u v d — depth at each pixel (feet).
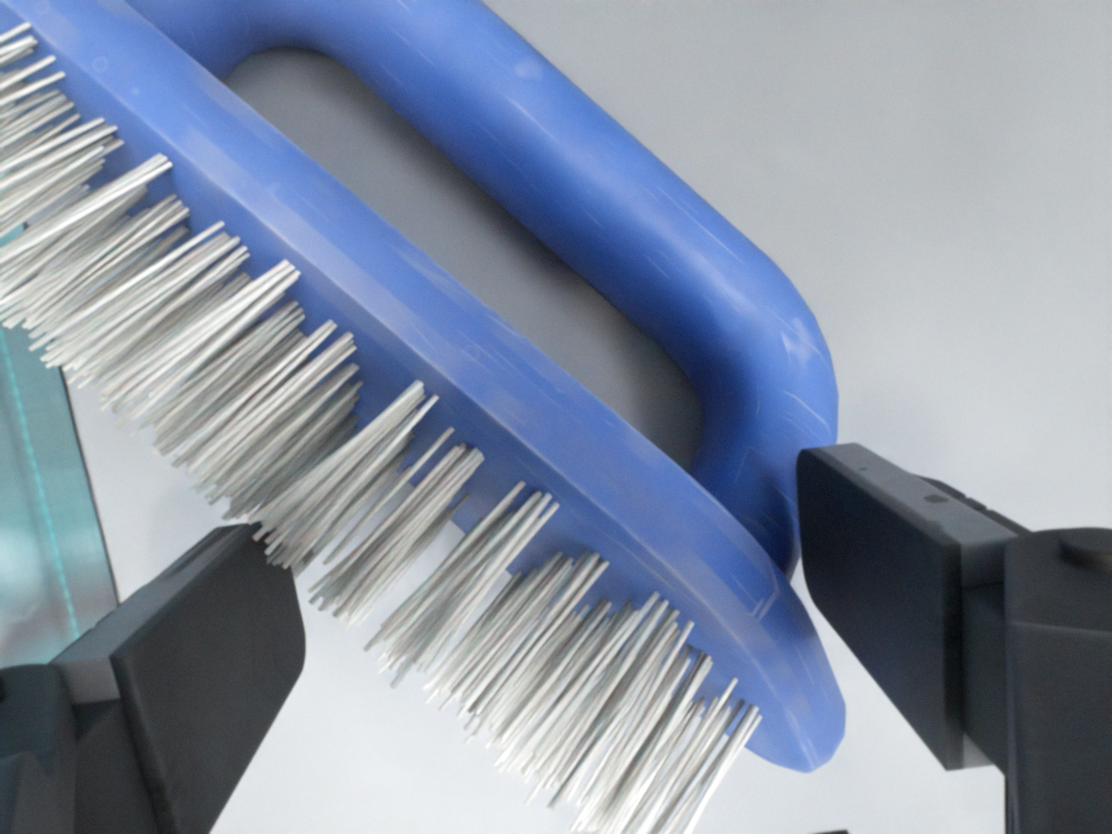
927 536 0.214
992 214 0.446
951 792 0.459
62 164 0.286
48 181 0.274
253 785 0.468
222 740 0.253
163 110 0.270
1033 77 0.443
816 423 0.355
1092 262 0.446
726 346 0.377
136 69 0.272
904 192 0.447
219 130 0.270
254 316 0.296
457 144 0.400
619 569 0.283
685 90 0.447
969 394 0.450
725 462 0.358
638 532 0.258
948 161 0.446
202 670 0.246
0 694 0.183
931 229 0.447
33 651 0.463
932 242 0.448
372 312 0.264
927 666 0.225
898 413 0.452
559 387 0.265
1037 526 0.452
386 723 0.465
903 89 0.445
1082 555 0.176
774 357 0.363
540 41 0.448
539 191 0.385
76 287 0.283
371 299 0.264
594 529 0.267
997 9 0.442
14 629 0.463
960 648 0.213
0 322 0.457
